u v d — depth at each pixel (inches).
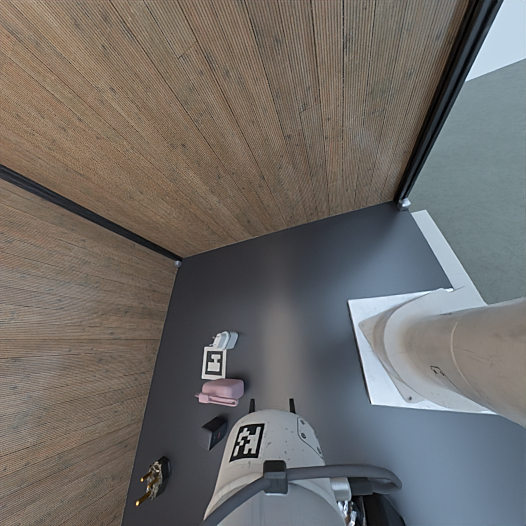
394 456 7.91
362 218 14.56
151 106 7.80
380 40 5.90
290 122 8.70
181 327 18.53
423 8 5.13
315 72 6.83
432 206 43.14
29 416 9.50
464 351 3.65
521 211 33.87
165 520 10.90
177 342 17.84
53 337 11.31
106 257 15.63
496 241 33.92
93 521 10.76
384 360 8.17
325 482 3.10
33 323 10.55
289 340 12.91
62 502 9.76
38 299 10.98
